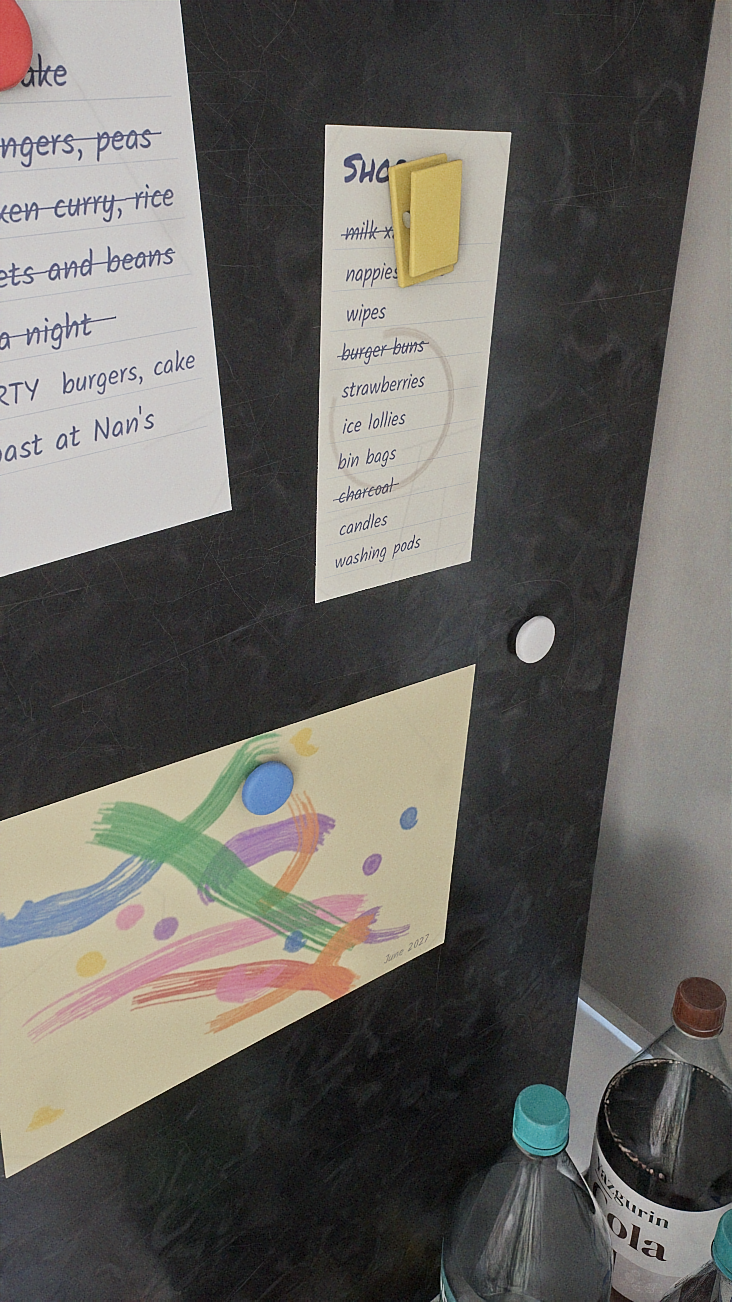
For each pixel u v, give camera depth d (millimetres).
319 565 518
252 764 540
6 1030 506
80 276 391
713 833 1019
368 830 620
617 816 1116
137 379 420
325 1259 776
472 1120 840
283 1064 655
